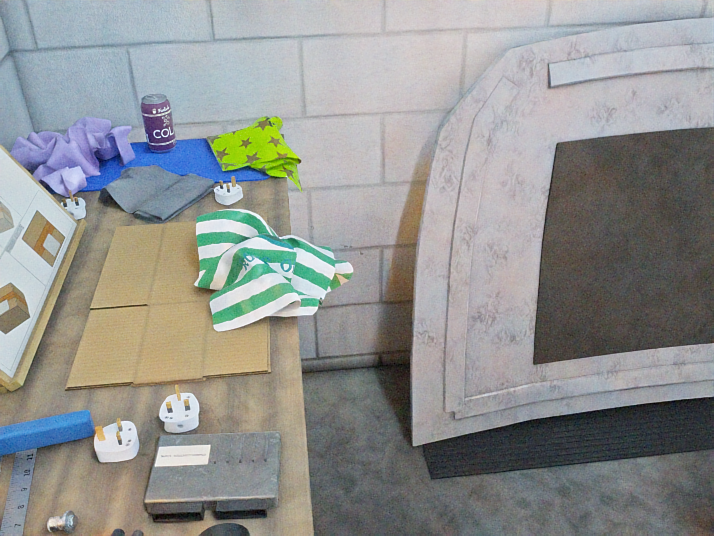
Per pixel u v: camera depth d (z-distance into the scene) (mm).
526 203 1821
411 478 1911
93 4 1553
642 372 2036
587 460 1947
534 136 1755
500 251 1853
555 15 1690
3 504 801
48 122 1693
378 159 1855
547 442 2003
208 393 949
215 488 792
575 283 1919
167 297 1119
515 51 1647
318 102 1746
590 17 1702
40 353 1020
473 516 1807
